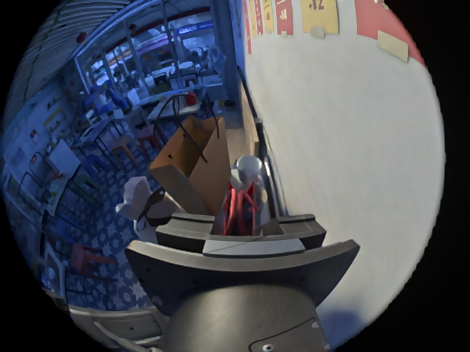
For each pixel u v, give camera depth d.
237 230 0.383
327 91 0.127
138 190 0.239
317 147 0.175
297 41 0.156
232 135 1.349
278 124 0.366
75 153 2.552
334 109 0.122
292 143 0.277
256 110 0.691
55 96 1.591
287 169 0.319
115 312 0.056
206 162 0.272
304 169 0.224
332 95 0.120
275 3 0.155
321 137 0.161
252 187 0.249
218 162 0.351
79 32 0.670
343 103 0.103
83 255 0.555
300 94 0.205
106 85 1.273
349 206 0.100
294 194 0.273
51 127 1.594
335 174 0.132
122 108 1.668
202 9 2.236
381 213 0.051
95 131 1.484
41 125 1.245
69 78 1.715
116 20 1.153
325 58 0.108
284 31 0.181
